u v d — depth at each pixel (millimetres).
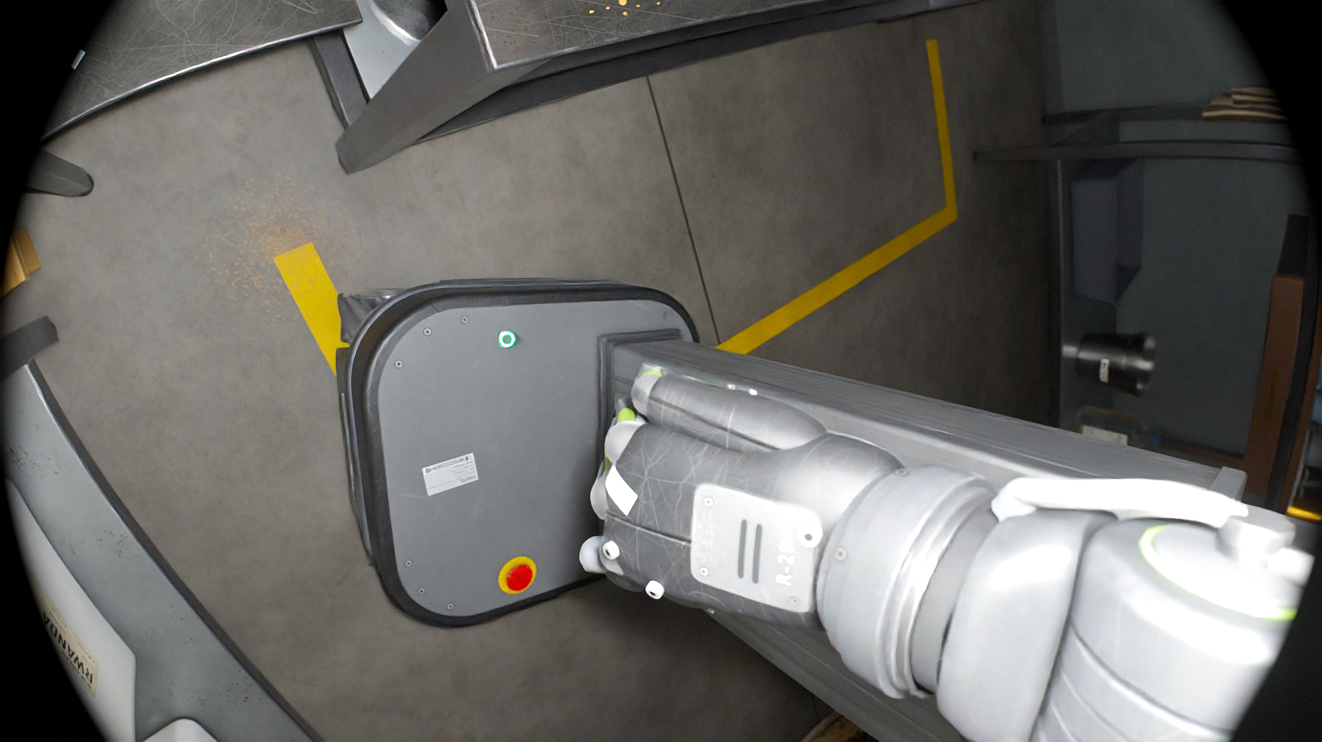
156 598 539
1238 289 1592
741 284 1146
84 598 481
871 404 449
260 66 625
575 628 1065
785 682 1518
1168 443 1940
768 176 1134
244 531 711
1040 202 1906
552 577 720
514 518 673
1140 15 1465
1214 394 1784
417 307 568
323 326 728
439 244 796
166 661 551
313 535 765
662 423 201
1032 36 1696
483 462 637
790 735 1596
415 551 609
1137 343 1575
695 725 1331
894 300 1470
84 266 556
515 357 636
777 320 1227
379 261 754
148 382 619
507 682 998
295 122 662
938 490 145
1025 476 325
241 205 646
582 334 680
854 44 1211
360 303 664
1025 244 1884
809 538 164
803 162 1184
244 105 625
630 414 237
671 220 1018
